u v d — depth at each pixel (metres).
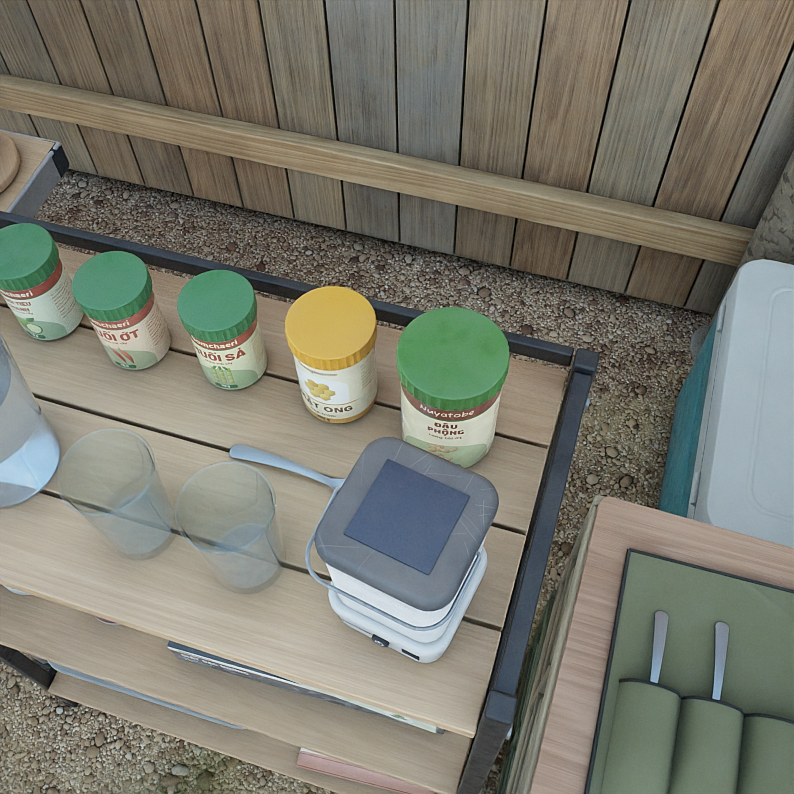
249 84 1.706
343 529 0.566
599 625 0.917
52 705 1.487
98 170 2.080
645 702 0.850
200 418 0.791
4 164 1.075
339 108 1.688
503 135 1.620
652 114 1.482
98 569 0.718
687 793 0.814
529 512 0.738
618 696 0.872
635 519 0.978
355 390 0.742
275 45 1.606
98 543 0.730
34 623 1.059
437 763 0.969
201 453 0.773
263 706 1.004
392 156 1.733
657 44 1.372
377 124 1.692
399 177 1.744
